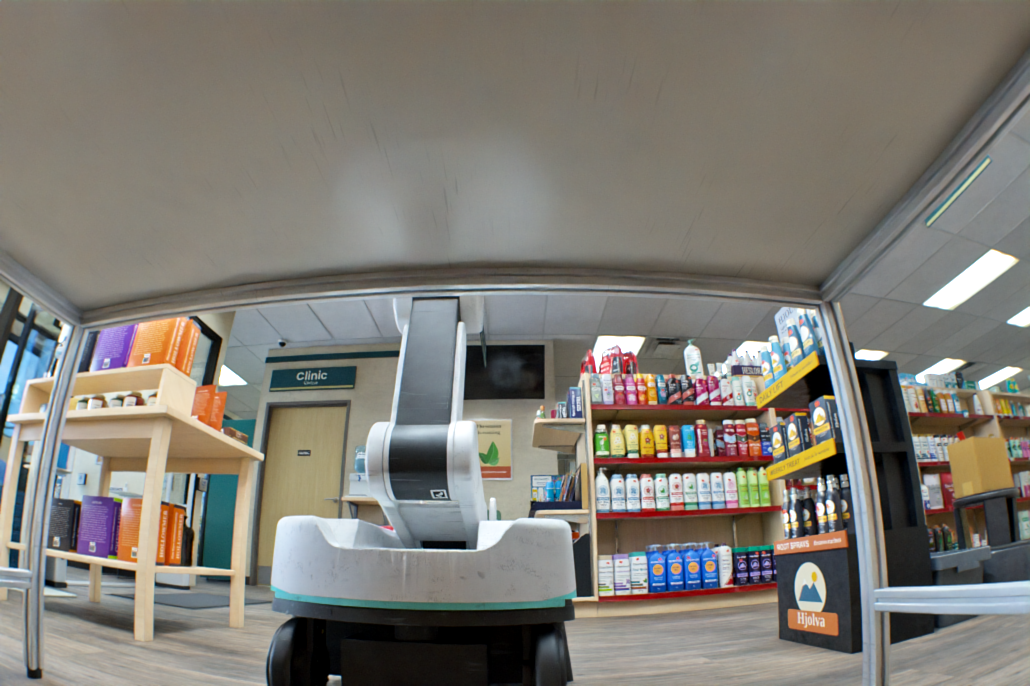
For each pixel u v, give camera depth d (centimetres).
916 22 26.1
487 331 518.1
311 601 72.1
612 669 120.3
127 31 26.2
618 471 304.9
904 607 54.7
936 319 441.8
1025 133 174.2
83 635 98.6
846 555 108.7
